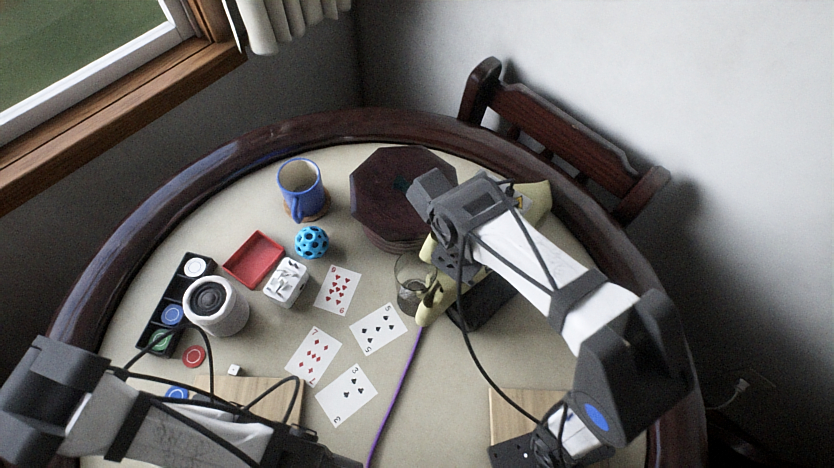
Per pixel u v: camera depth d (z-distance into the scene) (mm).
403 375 801
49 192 1001
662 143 929
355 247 919
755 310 1052
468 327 805
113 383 403
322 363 813
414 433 765
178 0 994
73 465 722
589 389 408
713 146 858
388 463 744
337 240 926
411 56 1319
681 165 932
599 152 962
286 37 1060
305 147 1014
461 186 582
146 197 927
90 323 809
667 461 728
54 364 402
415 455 750
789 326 1015
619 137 993
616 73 897
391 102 1569
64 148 921
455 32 1131
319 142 1015
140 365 805
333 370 809
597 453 738
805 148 751
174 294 863
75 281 843
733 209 917
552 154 1062
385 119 1027
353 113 1034
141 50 1003
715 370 1301
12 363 1233
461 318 539
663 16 767
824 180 764
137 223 892
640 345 420
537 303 463
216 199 963
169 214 913
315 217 944
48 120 952
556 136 1014
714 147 858
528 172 974
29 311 1165
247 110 1291
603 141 954
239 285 877
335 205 963
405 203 809
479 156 1004
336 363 814
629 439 398
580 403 439
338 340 833
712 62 762
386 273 895
